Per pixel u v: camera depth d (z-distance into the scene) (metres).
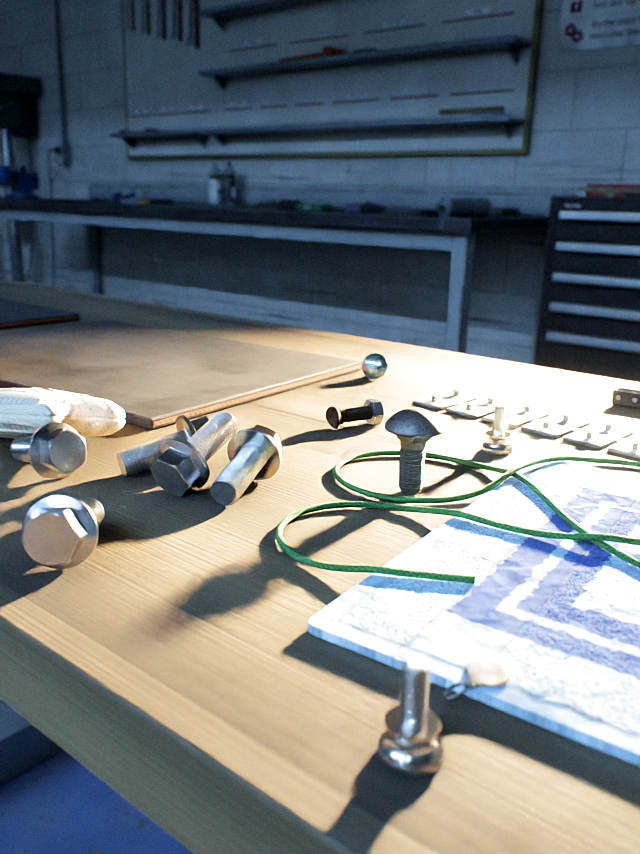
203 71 3.722
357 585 0.321
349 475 0.460
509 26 2.863
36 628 0.292
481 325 3.203
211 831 0.233
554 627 0.293
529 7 2.803
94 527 0.334
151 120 4.205
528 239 2.931
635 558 0.343
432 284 3.314
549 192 2.913
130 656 0.276
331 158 3.522
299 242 3.739
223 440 0.442
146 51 4.124
